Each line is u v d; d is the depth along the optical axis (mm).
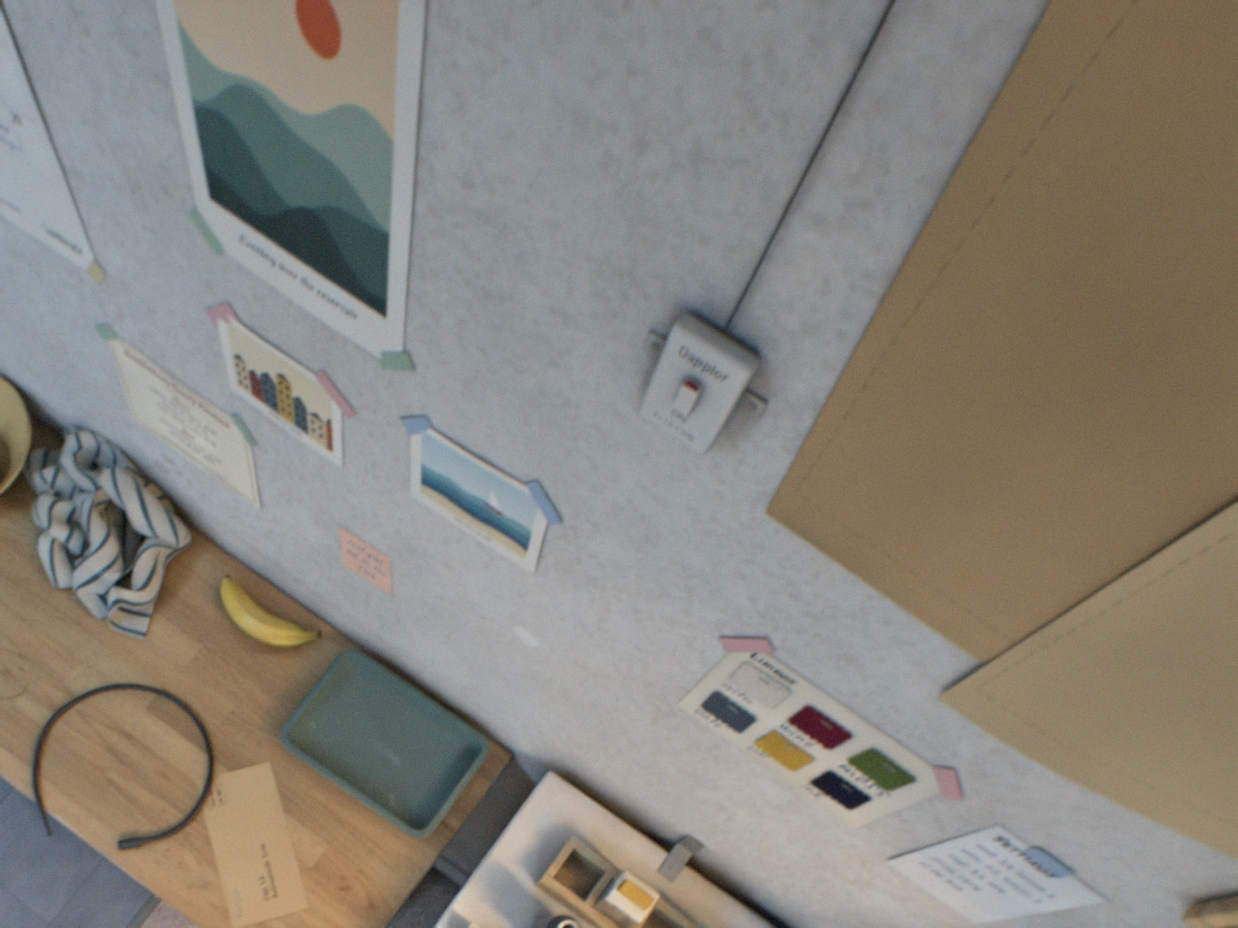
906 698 646
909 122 366
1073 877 691
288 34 515
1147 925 684
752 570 637
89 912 2091
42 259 918
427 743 1216
